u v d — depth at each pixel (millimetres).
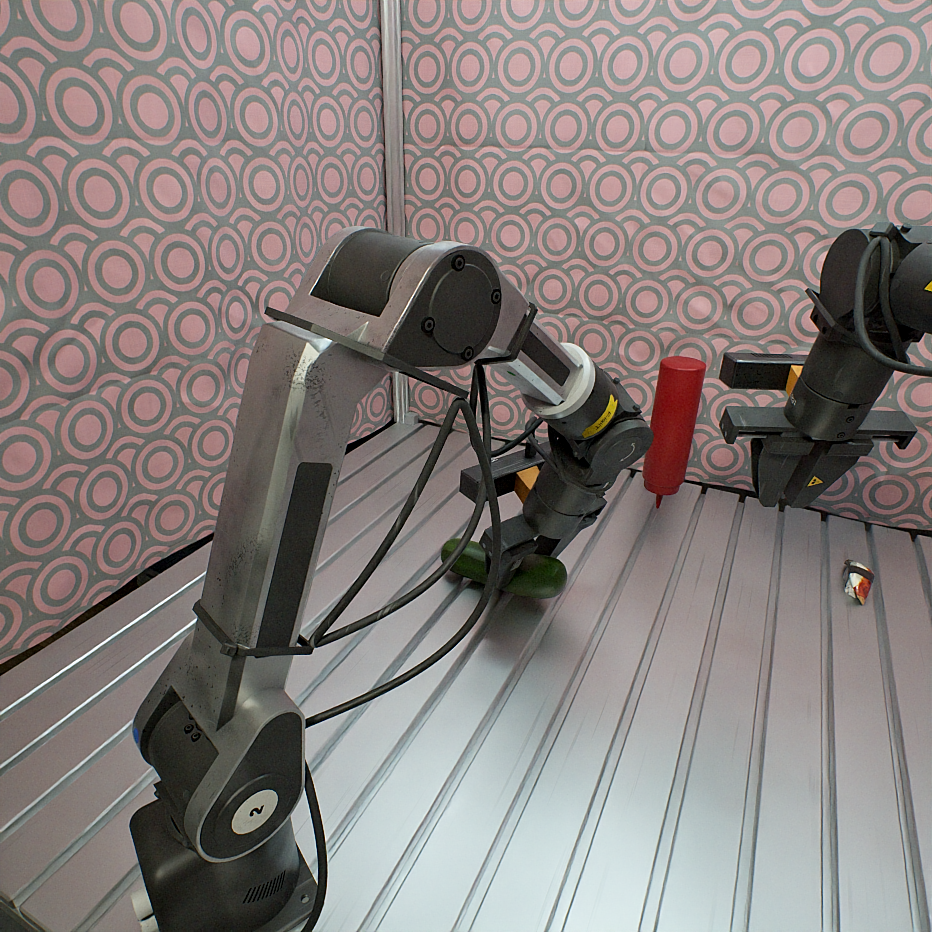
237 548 321
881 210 721
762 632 654
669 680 592
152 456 697
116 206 597
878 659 623
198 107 644
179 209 649
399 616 662
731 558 792
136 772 493
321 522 326
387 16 851
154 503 715
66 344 581
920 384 765
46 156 534
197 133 648
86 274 587
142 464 689
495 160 885
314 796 363
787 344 825
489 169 892
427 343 309
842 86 696
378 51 873
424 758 511
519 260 932
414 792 484
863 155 712
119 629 635
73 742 516
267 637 328
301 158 795
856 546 801
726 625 662
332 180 861
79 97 547
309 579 334
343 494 887
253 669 329
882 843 457
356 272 328
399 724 540
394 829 457
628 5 749
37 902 409
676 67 748
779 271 793
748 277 808
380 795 481
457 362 327
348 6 806
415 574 730
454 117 887
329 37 795
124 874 425
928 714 563
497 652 619
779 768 510
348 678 585
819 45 689
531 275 935
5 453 549
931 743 535
